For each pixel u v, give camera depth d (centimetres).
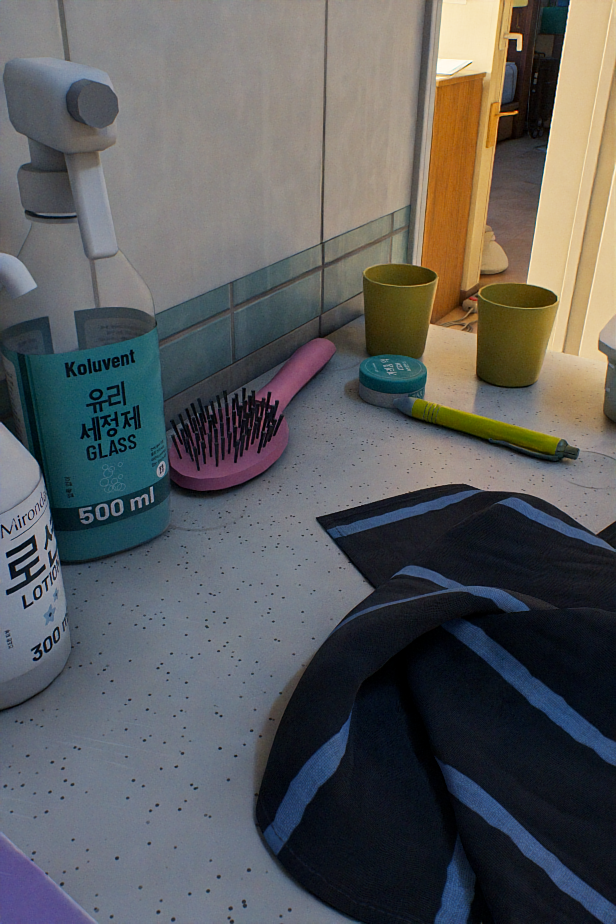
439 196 268.0
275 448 51.2
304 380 60.3
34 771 31.6
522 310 58.8
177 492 49.0
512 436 53.7
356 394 61.1
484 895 26.7
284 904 27.3
